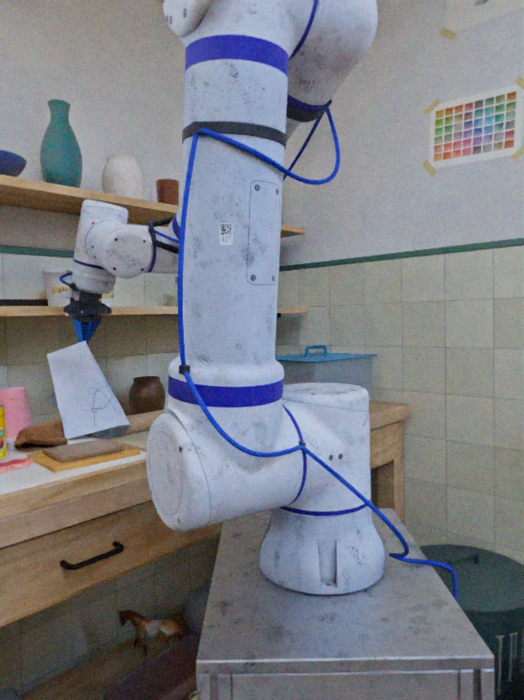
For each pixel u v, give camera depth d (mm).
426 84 1693
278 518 801
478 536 1643
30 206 1426
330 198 1971
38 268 1478
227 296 642
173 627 1505
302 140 2047
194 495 634
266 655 616
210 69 609
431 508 1746
